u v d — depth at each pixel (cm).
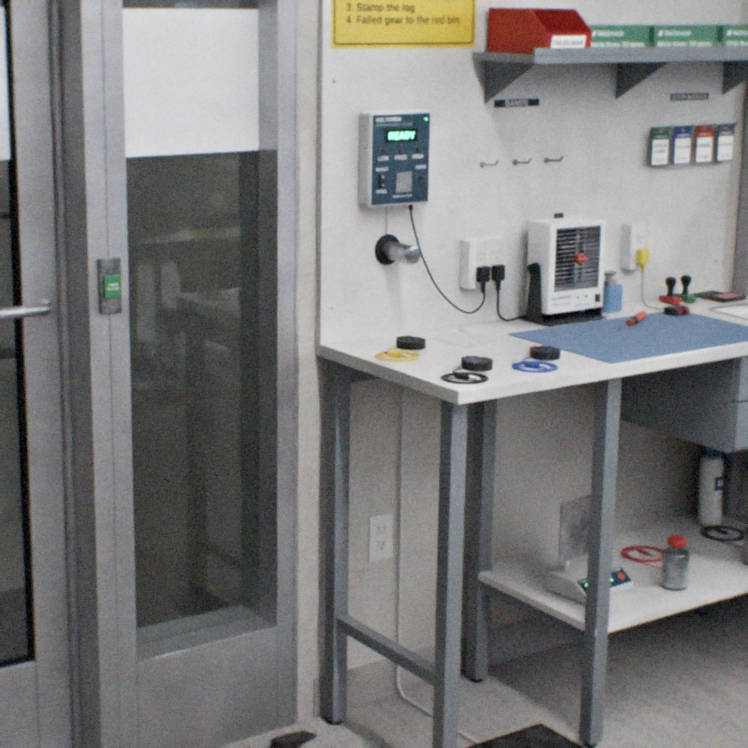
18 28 312.0
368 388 366.1
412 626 388.8
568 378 330.1
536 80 373.8
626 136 394.2
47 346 329.3
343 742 364.0
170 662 348.6
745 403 366.2
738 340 362.0
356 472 369.0
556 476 407.1
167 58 327.5
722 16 405.2
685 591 377.9
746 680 400.2
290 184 341.6
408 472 378.2
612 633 428.4
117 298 321.7
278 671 366.6
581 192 389.3
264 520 362.5
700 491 423.7
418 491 381.2
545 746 361.2
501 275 372.4
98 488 329.4
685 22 398.1
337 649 367.2
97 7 307.9
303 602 367.7
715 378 369.0
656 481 429.5
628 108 392.7
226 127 338.8
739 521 428.9
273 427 354.0
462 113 363.0
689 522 427.5
